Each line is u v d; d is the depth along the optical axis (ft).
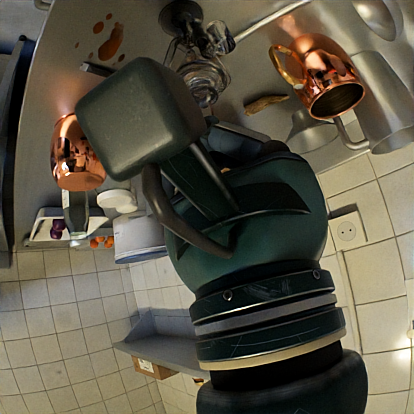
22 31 2.369
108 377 3.770
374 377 1.565
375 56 0.935
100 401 3.466
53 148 0.995
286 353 0.197
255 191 0.275
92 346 3.834
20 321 3.162
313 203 0.295
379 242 1.699
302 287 0.229
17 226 2.364
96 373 3.664
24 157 1.250
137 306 4.701
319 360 0.201
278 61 0.816
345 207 1.926
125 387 3.883
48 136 1.155
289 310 0.218
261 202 0.268
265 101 1.274
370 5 0.576
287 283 0.230
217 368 0.223
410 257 1.493
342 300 1.911
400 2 0.570
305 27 0.823
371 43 0.904
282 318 0.218
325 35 0.821
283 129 1.737
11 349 2.856
